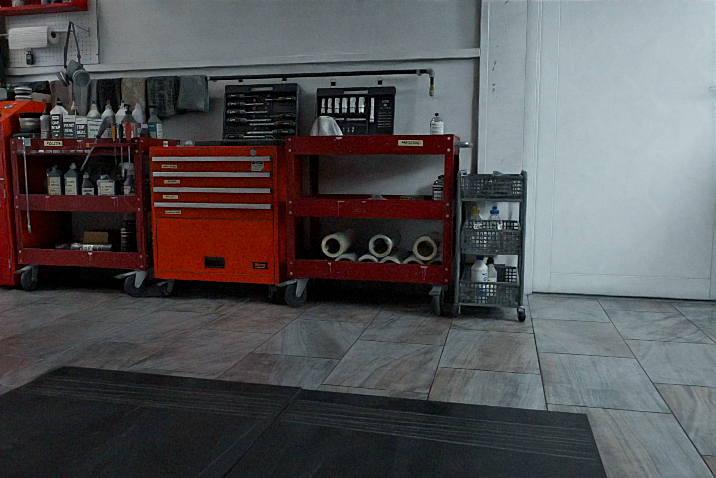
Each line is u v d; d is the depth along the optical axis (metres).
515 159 3.057
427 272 2.790
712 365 2.117
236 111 3.303
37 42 3.428
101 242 3.347
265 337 2.462
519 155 3.050
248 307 2.960
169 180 3.054
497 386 1.928
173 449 1.463
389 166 3.207
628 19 2.982
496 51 3.015
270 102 3.285
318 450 1.460
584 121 3.086
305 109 3.274
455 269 2.730
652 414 1.711
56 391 1.826
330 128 2.881
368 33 3.148
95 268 3.683
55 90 3.512
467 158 3.110
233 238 3.013
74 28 3.347
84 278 3.678
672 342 2.388
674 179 3.022
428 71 3.025
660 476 1.373
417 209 2.766
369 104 3.168
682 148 2.997
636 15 2.972
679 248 3.055
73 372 1.991
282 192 2.998
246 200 2.973
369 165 3.231
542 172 3.159
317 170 3.261
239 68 3.331
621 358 2.197
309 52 3.231
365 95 3.153
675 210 3.038
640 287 3.117
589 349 2.302
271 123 3.266
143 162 3.086
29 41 3.439
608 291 3.155
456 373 2.047
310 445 1.486
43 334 2.496
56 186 3.233
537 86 3.104
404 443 1.496
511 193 2.852
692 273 3.055
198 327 2.606
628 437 1.569
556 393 1.869
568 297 3.175
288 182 2.888
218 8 3.317
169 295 3.176
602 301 3.084
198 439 1.516
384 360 2.180
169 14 3.386
